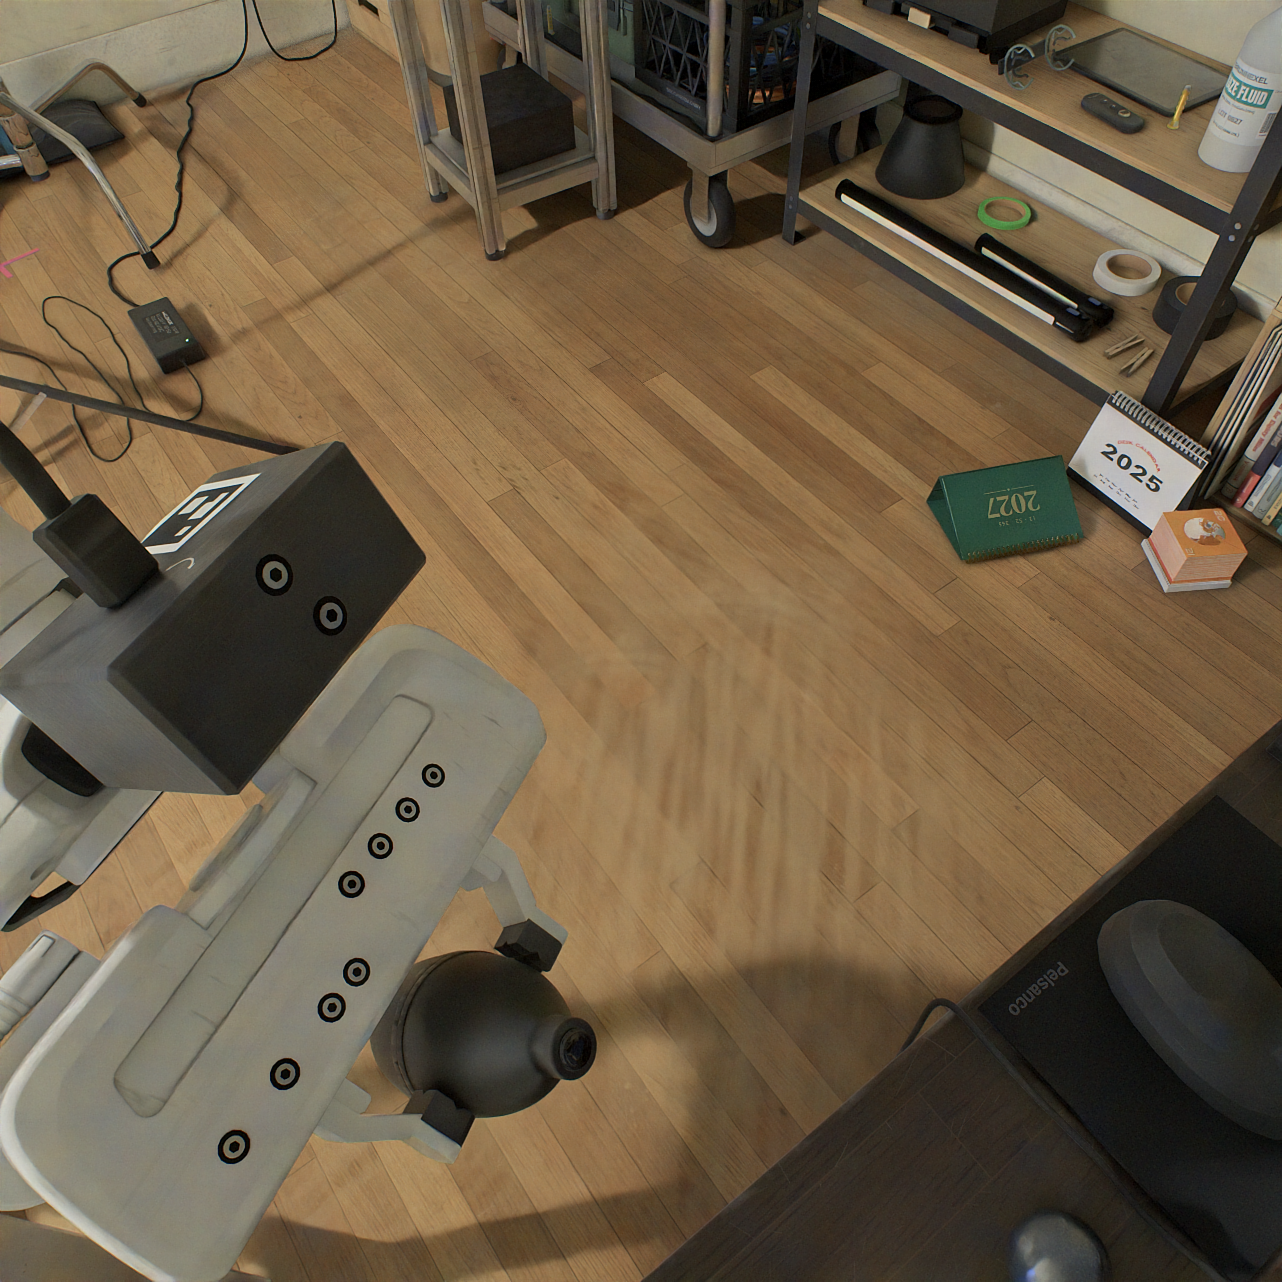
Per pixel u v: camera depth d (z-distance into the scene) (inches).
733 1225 17.06
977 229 77.41
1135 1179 17.27
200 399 75.00
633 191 90.66
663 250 84.98
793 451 70.08
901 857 51.93
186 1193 10.09
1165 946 18.02
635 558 64.55
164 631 6.52
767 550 64.70
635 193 90.45
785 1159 17.66
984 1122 17.91
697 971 48.70
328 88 104.01
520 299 81.38
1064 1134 17.76
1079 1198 17.16
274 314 81.04
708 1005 47.73
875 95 82.70
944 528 65.15
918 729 56.46
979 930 49.57
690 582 63.25
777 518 66.34
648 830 53.21
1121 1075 18.20
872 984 48.14
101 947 50.16
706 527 66.00
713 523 66.19
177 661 6.58
